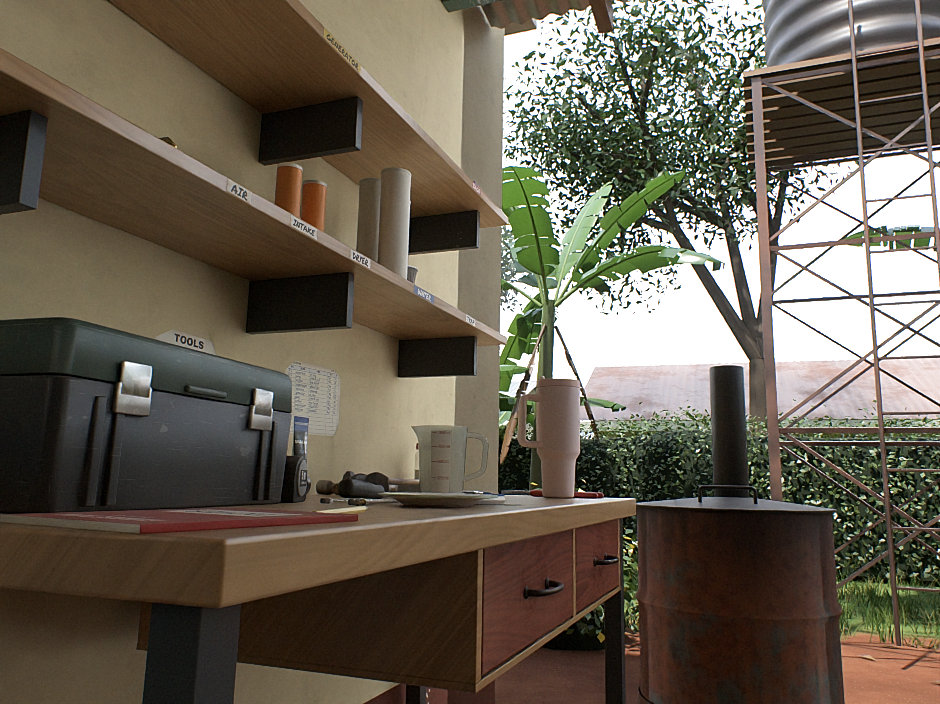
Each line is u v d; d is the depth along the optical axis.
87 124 0.784
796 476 8.348
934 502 7.839
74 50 1.065
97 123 0.781
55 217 1.023
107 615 1.074
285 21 1.161
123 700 1.094
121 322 1.120
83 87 1.076
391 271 1.389
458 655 0.885
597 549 1.518
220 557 0.437
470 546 0.796
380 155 1.633
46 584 0.481
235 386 0.905
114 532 0.474
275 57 1.261
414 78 2.142
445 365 1.906
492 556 0.943
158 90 1.212
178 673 0.456
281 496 1.042
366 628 0.934
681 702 1.857
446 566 0.910
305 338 1.569
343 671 0.935
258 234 1.128
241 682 1.335
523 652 1.042
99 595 0.465
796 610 1.814
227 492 0.890
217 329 1.316
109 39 1.124
